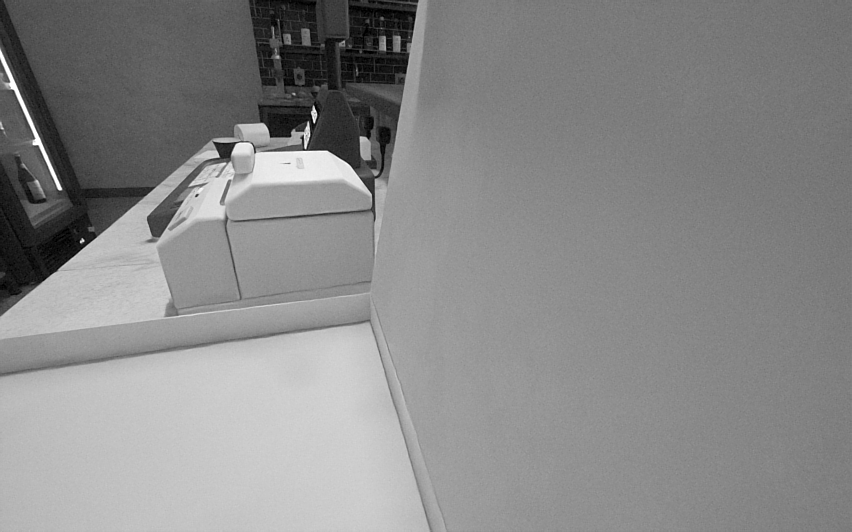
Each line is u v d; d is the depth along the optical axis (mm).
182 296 360
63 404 284
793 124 67
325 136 589
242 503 226
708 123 80
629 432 94
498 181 160
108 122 3204
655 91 92
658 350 88
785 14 69
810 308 63
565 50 124
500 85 163
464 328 182
